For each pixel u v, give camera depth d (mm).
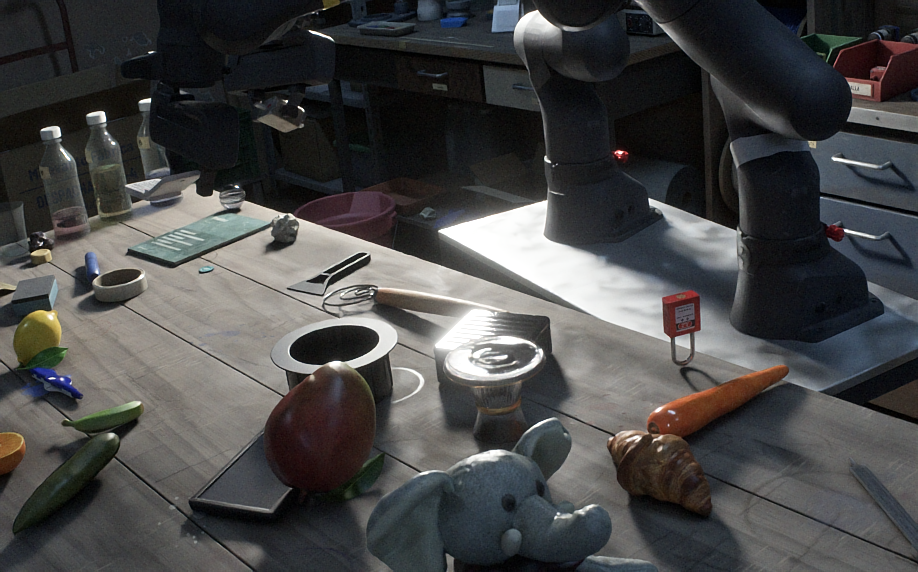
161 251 1907
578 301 1729
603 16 1309
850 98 1376
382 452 1228
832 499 1053
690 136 3431
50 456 1289
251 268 1803
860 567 954
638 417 1240
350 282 1701
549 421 876
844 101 1364
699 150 3423
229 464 1208
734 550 1000
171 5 1366
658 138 3534
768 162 1489
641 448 1078
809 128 1369
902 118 2116
